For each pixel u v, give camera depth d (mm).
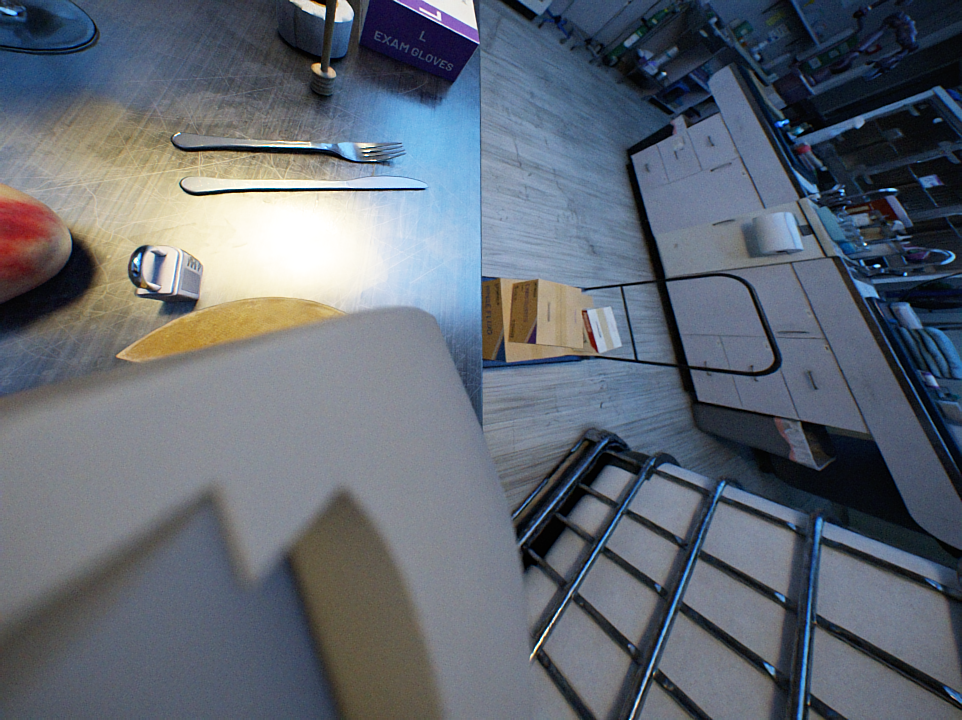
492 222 1559
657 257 2261
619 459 1193
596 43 3220
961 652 528
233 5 262
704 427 1807
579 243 1891
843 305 1400
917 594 608
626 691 605
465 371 253
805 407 1439
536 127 2117
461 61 353
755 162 1813
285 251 215
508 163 1805
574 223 1941
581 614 749
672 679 601
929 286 2176
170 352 146
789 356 1522
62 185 168
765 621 638
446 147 336
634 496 997
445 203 307
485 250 1467
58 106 179
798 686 531
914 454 1168
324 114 271
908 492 1161
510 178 1764
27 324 145
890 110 2485
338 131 272
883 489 1572
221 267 192
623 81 3304
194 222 193
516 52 2359
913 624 573
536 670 676
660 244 2183
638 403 1648
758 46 3054
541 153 2032
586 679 638
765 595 679
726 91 2040
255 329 167
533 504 1141
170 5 234
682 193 2155
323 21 252
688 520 885
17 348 141
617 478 1107
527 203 1764
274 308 176
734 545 788
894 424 1219
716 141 2036
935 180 2217
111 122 189
